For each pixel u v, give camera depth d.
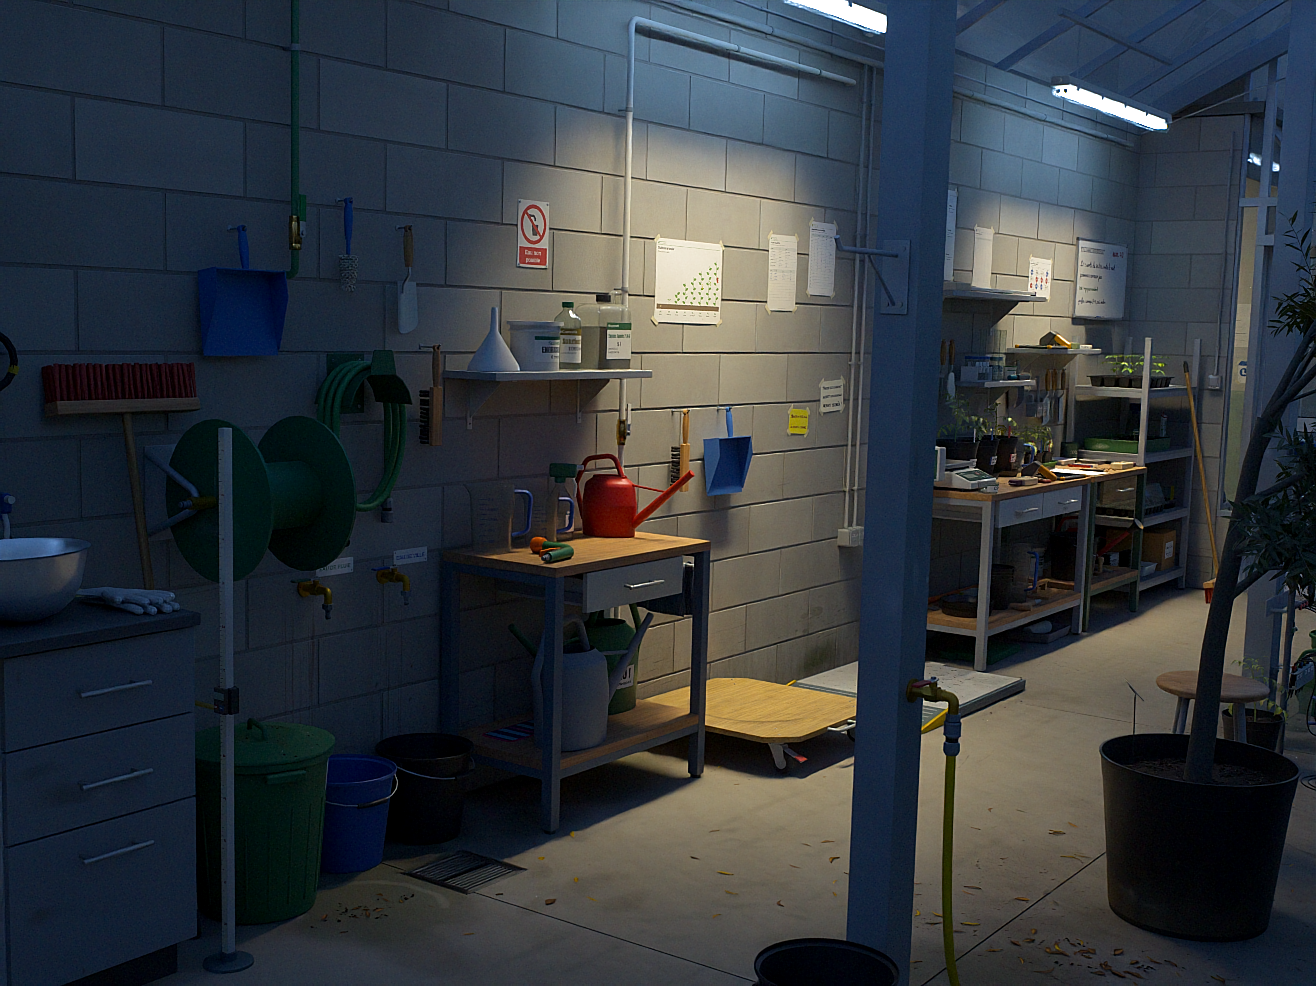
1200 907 3.890
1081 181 8.668
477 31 4.682
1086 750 5.678
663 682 5.803
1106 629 8.020
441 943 3.769
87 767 3.239
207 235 3.960
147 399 3.773
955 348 7.562
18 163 3.524
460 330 4.743
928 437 3.250
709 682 5.979
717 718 5.436
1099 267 8.980
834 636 6.843
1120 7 9.439
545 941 3.798
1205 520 9.329
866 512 3.258
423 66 4.515
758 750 5.557
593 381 5.191
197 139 3.908
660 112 5.459
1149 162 9.350
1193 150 9.193
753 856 4.447
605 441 5.380
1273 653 5.736
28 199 3.552
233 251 4.030
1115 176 9.084
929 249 3.173
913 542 3.239
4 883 3.127
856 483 6.830
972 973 3.679
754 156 5.970
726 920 3.964
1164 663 7.226
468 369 4.685
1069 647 7.534
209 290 3.902
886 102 3.154
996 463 7.656
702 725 5.184
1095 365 9.107
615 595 4.730
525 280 4.964
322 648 4.408
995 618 7.042
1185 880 3.887
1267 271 9.126
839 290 6.595
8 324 3.541
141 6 3.743
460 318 4.738
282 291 4.079
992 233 7.779
